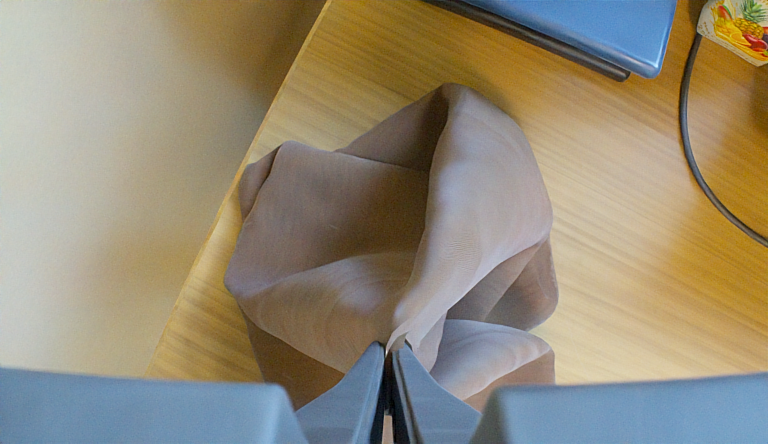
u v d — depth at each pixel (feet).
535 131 0.943
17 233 1.252
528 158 0.793
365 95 0.951
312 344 0.634
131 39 1.347
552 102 0.942
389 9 0.950
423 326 0.491
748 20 0.772
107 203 1.621
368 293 0.539
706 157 0.935
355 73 0.951
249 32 1.991
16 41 0.968
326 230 0.900
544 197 0.797
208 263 0.959
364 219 0.893
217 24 1.738
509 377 0.932
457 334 0.810
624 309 0.940
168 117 1.739
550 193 0.943
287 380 0.928
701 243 0.936
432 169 0.714
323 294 0.612
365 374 0.358
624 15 0.713
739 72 0.932
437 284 0.473
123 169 1.623
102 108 1.374
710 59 0.934
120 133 1.515
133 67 1.419
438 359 0.719
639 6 0.718
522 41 0.943
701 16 0.881
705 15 0.868
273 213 0.905
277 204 0.902
